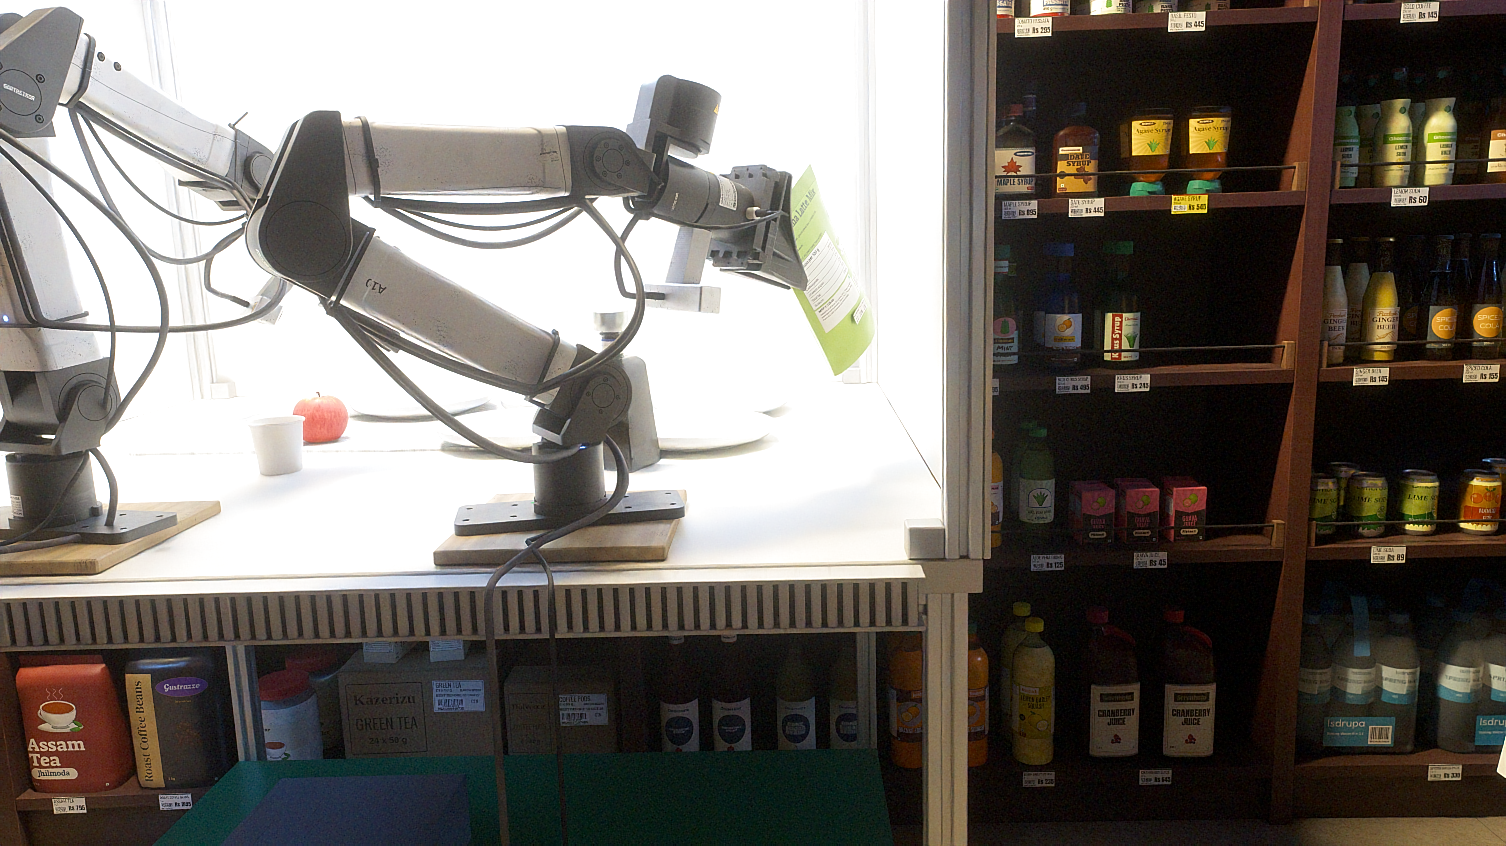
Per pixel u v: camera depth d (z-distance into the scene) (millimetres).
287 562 891
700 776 1821
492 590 796
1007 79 2168
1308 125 1820
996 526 1985
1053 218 2217
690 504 1039
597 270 1805
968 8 778
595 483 934
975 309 810
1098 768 2026
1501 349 2013
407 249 1805
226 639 837
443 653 2115
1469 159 1831
